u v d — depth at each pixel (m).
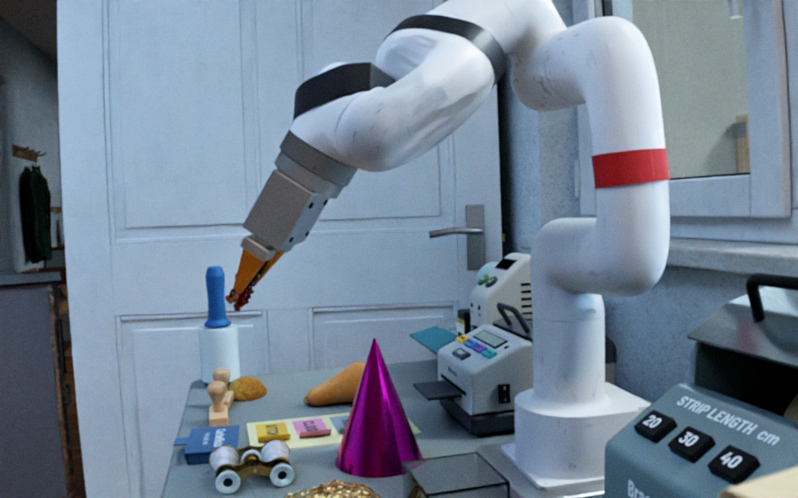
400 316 1.496
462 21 0.614
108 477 1.454
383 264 1.479
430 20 0.623
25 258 4.541
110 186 1.422
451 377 0.946
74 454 2.889
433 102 0.572
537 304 0.715
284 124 1.444
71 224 1.418
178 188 1.436
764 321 0.463
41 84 5.049
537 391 0.723
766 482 0.139
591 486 0.668
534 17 0.657
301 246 1.462
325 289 1.472
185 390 1.461
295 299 1.467
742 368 0.517
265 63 1.433
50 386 2.194
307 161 0.599
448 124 0.597
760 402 0.524
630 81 0.579
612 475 0.483
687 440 0.428
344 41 1.447
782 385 0.528
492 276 1.083
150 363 1.451
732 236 0.963
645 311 1.042
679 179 1.102
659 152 0.593
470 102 0.599
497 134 1.483
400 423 0.786
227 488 0.718
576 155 1.414
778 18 0.823
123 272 1.433
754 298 0.464
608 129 0.584
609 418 0.676
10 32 4.288
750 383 0.520
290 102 1.443
